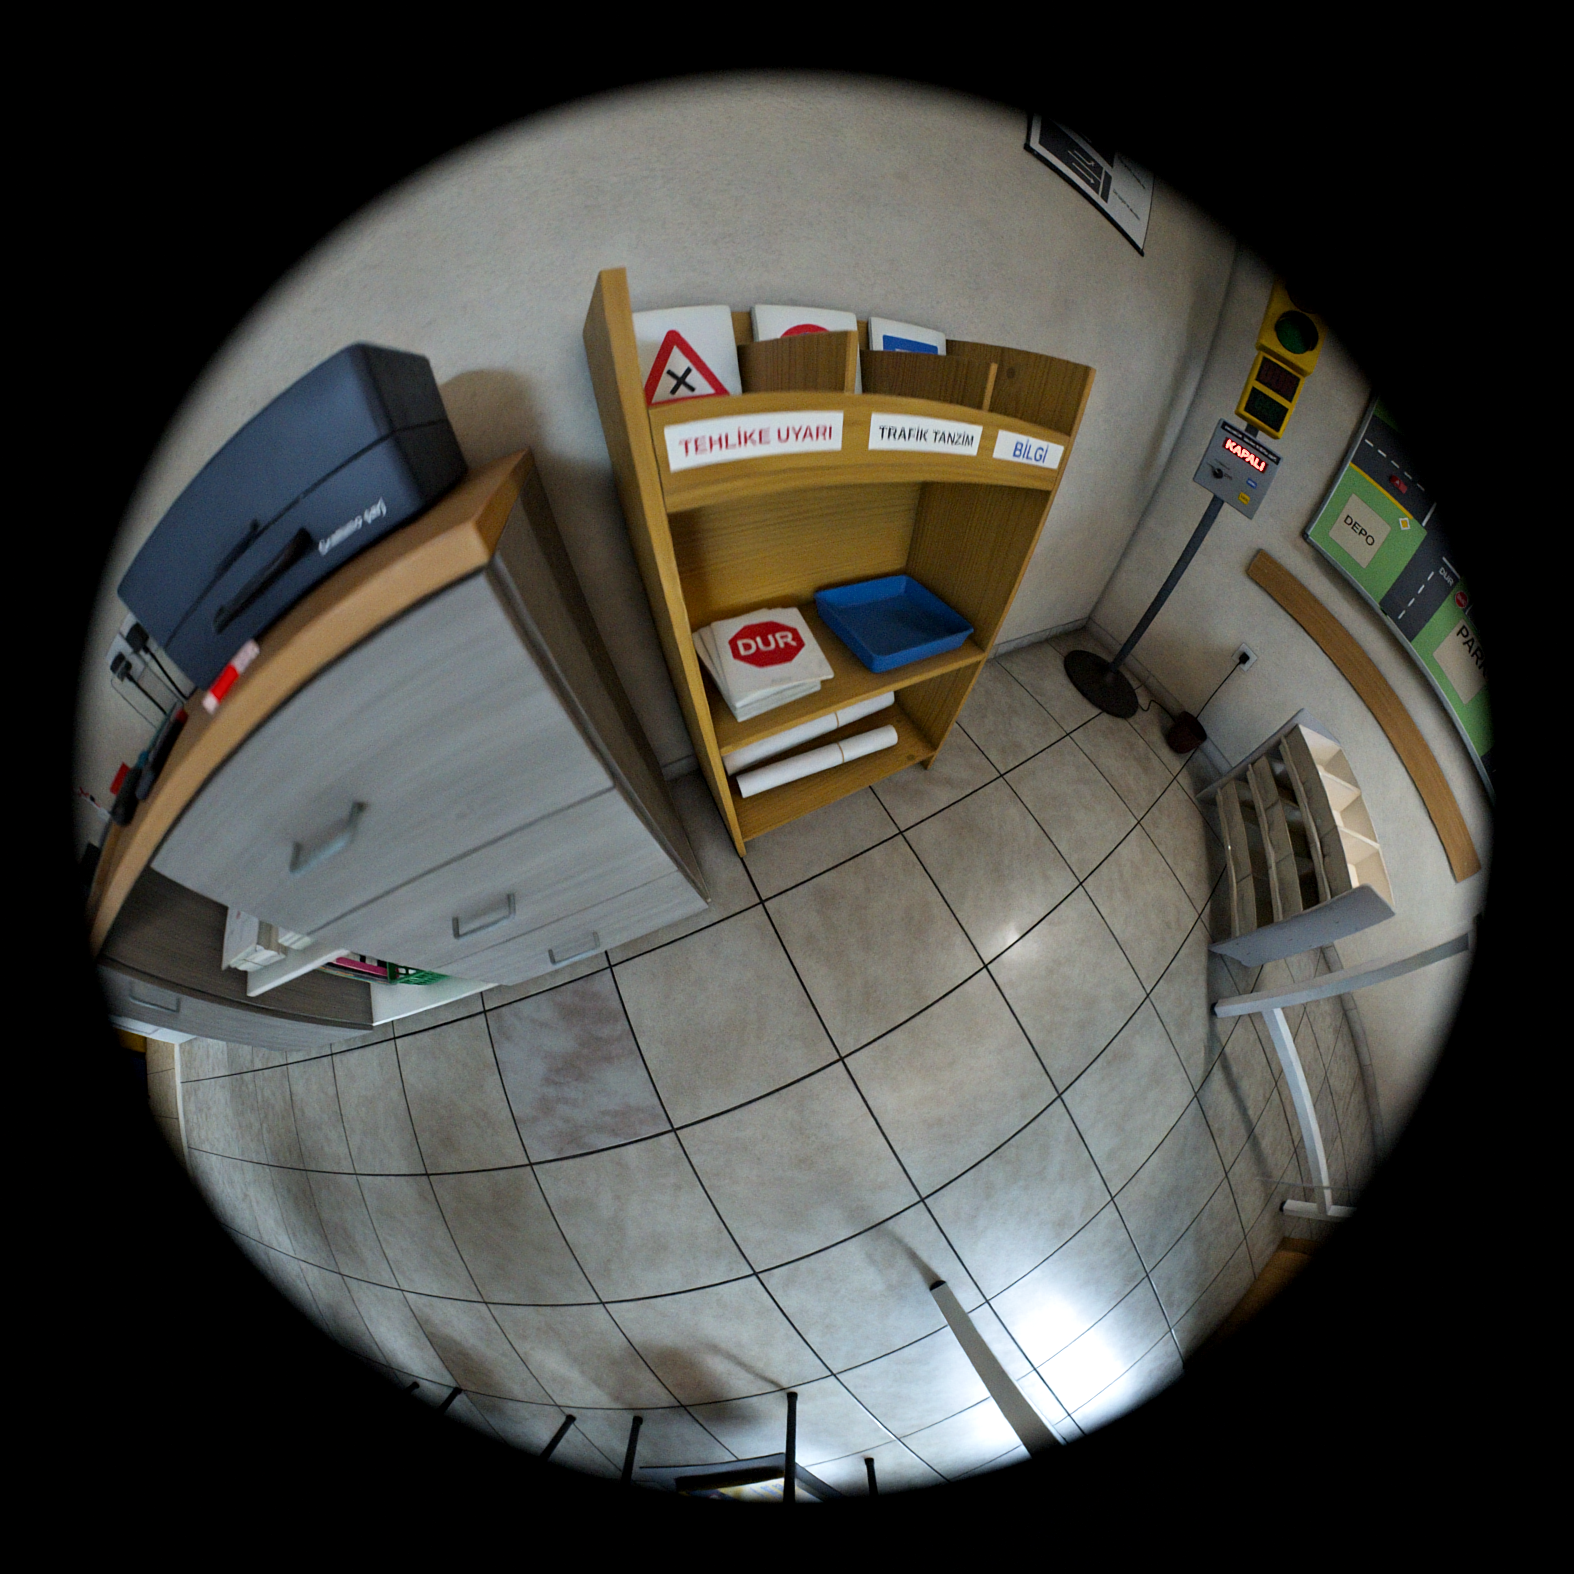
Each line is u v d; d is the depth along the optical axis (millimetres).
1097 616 1402
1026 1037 670
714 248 188
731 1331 306
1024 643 1352
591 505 434
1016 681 1263
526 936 500
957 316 323
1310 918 373
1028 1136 541
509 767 259
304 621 107
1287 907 461
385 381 87
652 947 810
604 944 678
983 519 529
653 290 218
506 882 370
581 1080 637
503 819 297
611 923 605
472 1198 418
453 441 209
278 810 142
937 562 682
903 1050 683
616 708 499
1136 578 1125
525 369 239
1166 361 362
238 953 210
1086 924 796
